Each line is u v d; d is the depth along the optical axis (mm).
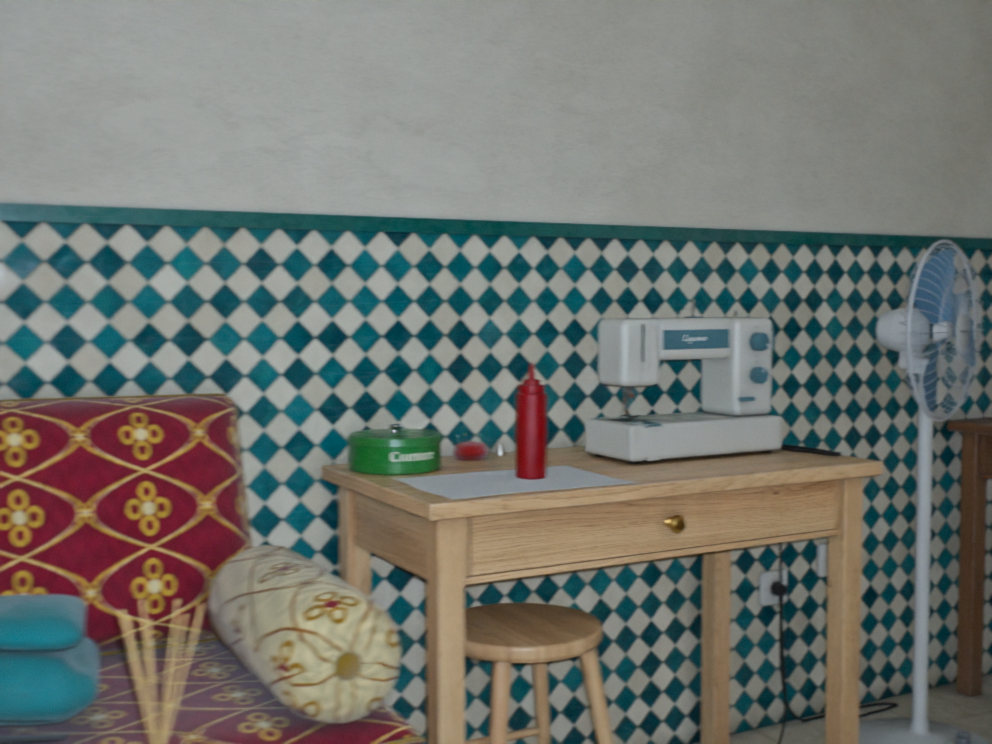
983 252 3180
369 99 2295
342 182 2276
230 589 1825
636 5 2588
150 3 2084
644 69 2608
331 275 2275
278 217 2212
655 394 2669
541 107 2484
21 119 1991
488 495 1909
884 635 3071
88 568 1857
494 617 2237
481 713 2490
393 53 2314
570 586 2584
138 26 2076
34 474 1867
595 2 2536
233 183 2173
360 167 2293
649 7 2606
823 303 2905
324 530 2296
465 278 2418
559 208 2519
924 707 2726
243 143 2178
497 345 2463
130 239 2088
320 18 2238
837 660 2337
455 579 1890
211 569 1956
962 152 3120
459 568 1892
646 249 2636
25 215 1996
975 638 3090
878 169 2973
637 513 2074
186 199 2132
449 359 2409
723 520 2171
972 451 3063
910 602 3113
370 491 2049
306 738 1597
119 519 1904
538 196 2492
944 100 3076
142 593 1889
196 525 1962
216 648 1957
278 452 2242
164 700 1253
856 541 2324
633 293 2625
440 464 2219
